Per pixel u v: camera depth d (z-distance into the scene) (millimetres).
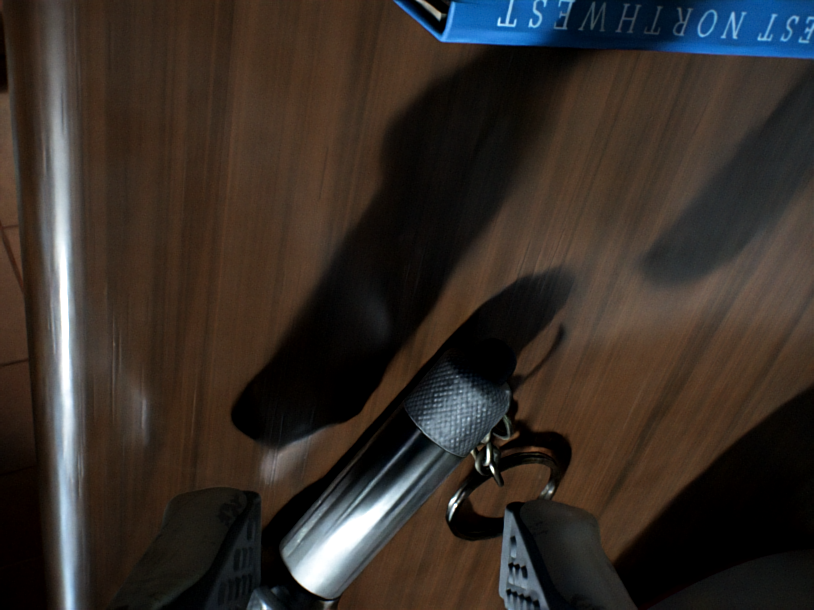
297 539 133
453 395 123
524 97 108
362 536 129
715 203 135
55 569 133
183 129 93
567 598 95
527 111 109
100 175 93
